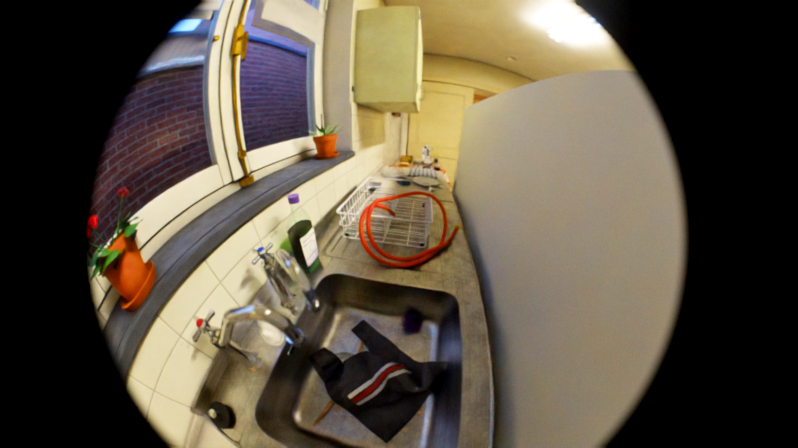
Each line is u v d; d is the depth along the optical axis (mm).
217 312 239
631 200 67
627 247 76
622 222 86
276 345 305
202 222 255
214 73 163
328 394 317
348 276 504
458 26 819
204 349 184
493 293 468
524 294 313
